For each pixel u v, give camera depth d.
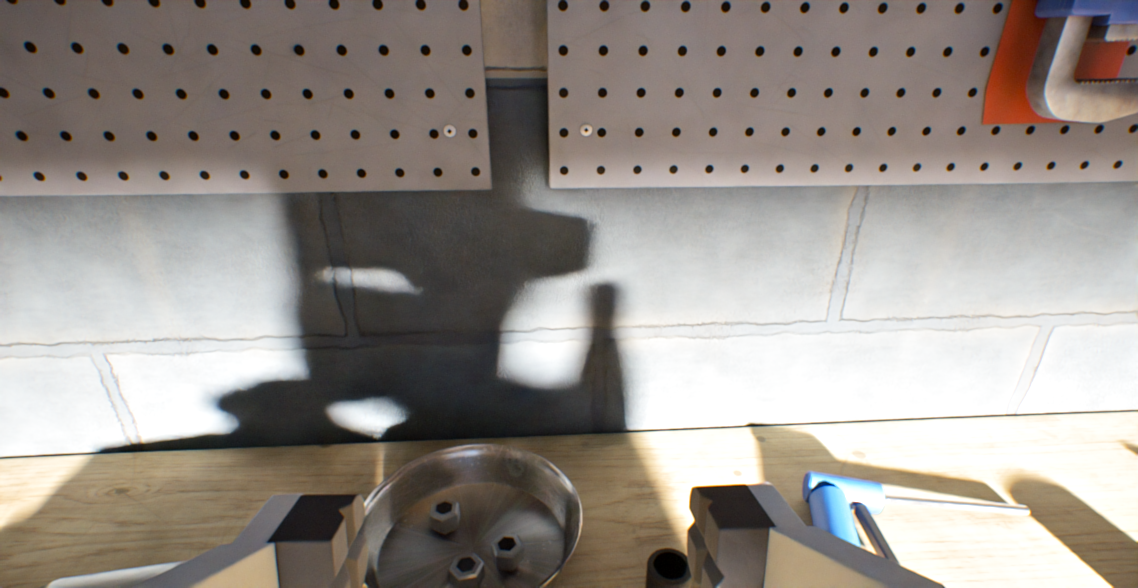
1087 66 0.409
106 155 0.390
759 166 0.425
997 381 0.560
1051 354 0.550
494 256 0.467
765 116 0.409
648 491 0.483
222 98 0.380
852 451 0.527
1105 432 0.553
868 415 0.568
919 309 0.518
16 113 0.376
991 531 0.448
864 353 0.535
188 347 0.484
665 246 0.474
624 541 0.437
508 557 0.388
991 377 0.558
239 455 0.517
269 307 0.473
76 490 0.480
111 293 0.459
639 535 0.443
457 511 0.423
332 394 0.514
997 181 0.443
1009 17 0.390
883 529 0.448
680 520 0.456
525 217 0.455
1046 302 0.524
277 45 0.368
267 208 0.437
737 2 0.375
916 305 0.516
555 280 0.480
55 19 0.354
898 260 0.494
